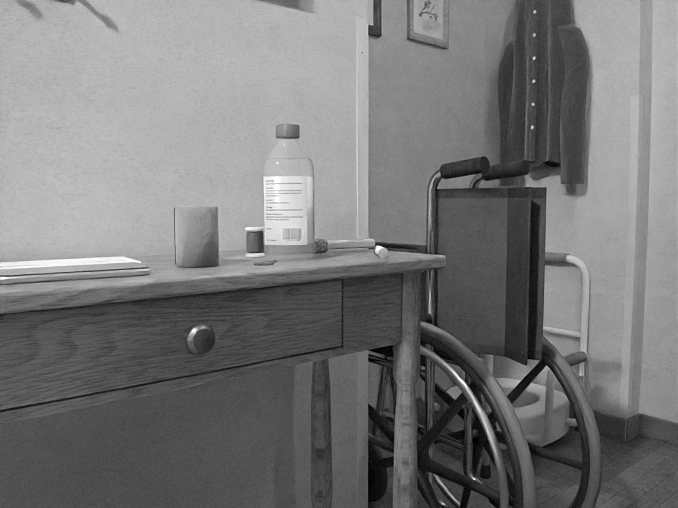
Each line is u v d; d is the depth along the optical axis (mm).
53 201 817
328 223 1130
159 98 905
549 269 2229
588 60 1987
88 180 846
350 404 1195
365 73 1161
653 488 1670
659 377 2015
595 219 2071
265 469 1074
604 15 1995
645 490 1660
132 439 911
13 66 773
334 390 1166
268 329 716
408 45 2130
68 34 814
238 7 979
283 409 1091
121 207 879
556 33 2047
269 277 679
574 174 2029
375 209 2078
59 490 845
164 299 630
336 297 780
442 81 2256
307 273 713
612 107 1997
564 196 2162
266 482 1077
